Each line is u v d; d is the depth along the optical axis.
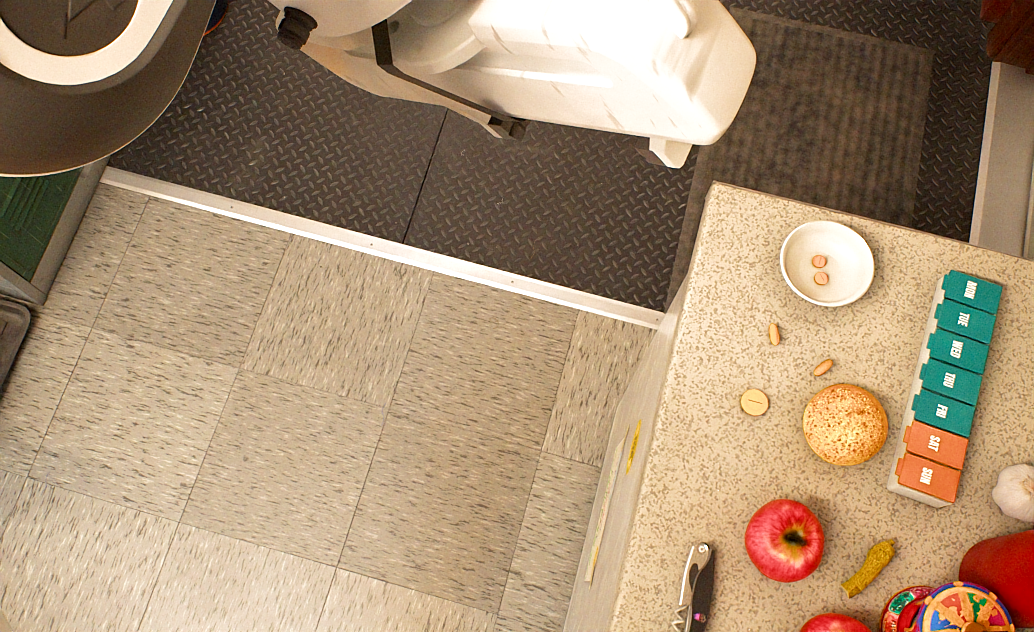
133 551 1.723
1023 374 0.890
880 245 0.931
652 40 0.290
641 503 0.852
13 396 1.812
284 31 0.301
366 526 1.737
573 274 1.894
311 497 1.754
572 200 1.946
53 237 1.840
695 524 0.846
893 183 1.951
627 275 1.894
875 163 1.966
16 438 1.787
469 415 1.803
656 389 1.086
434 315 1.866
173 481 1.763
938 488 0.827
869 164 1.965
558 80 0.335
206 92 2.021
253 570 1.713
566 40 0.300
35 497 1.753
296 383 1.823
